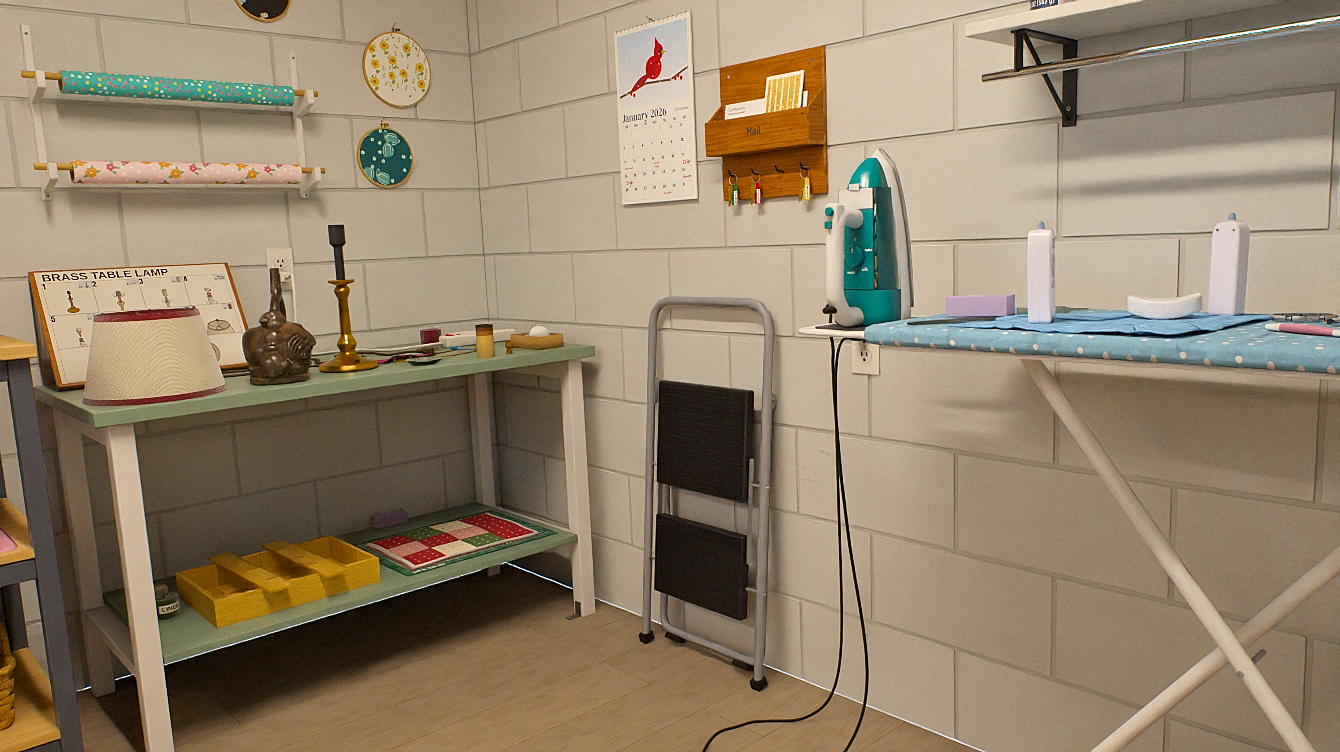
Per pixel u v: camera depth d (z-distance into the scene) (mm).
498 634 2619
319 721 2177
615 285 2601
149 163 2312
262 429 2638
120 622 2223
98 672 2342
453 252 2990
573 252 2725
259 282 2603
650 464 2481
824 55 1996
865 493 2071
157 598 2192
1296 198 1418
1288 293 1441
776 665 2336
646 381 2557
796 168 2080
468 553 2547
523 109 2807
